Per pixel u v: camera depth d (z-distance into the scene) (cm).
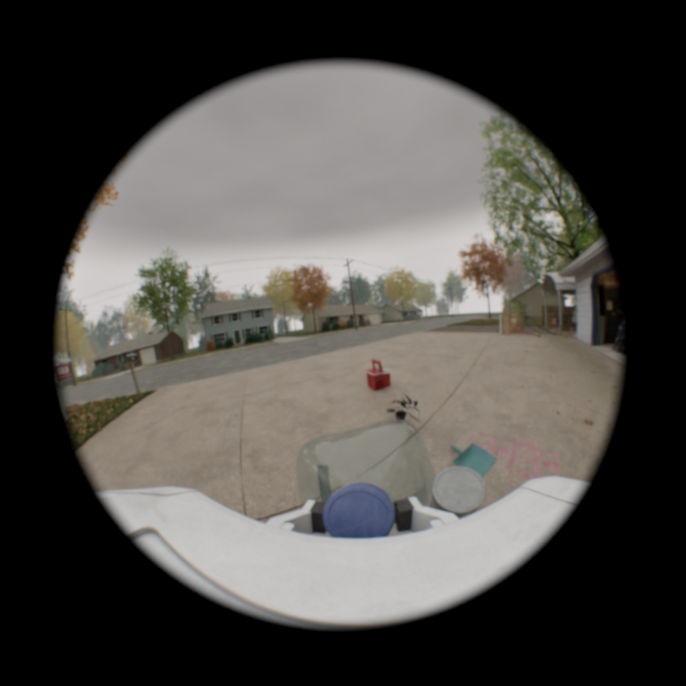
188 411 170.0
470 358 277.7
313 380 302.4
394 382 242.1
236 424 153.4
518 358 199.0
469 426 101.9
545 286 335.1
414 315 3942.9
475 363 243.3
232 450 107.6
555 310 351.7
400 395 195.8
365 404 188.5
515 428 70.8
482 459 63.1
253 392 258.5
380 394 209.3
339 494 5.9
